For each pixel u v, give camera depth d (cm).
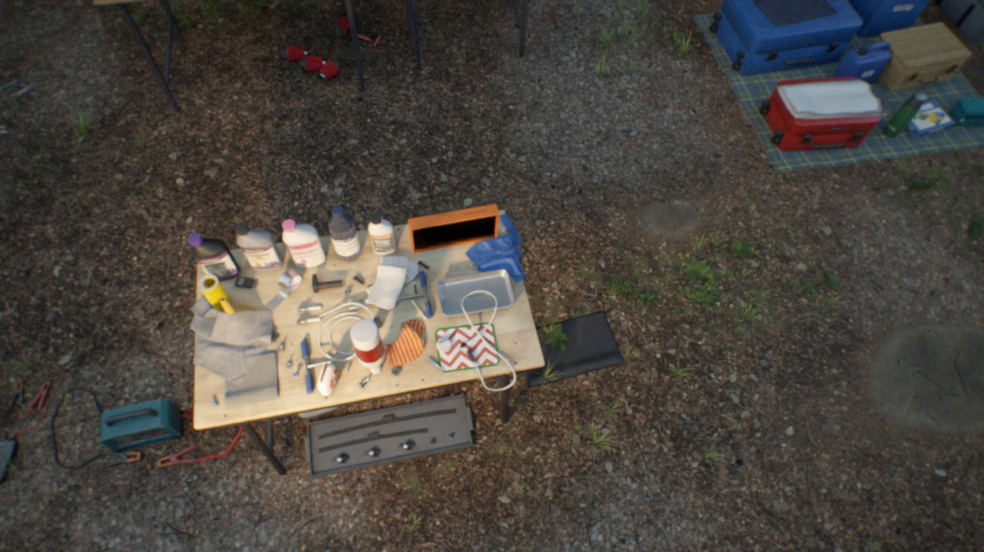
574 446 273.2
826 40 381.0
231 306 197.4
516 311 212.9
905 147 367.8
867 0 401.0
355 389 197.0
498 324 210.2
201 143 346.9
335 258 220.0
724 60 397.6
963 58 381.0
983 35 411.7
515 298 215.3
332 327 206.5
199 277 214.1
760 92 385.2
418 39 364.4
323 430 271.7
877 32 411.5
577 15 410.9
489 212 214.2
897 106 384.4
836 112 345.7
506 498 261.3
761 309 310.6
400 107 366.4
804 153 362.2
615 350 295.7
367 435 269.4
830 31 375.1
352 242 210.7
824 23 375.8
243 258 218.4
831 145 355.8
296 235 201.9
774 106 363.3
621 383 288.5
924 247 333.4
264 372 197.9
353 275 217.0
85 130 340.7
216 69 375.1
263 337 201.6
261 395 193.1
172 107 352.8
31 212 320.0
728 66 395.1
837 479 271.0
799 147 359.7
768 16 375.9
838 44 383.6
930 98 389.2
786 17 376.9
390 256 220.8
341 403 198.6
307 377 196.1
